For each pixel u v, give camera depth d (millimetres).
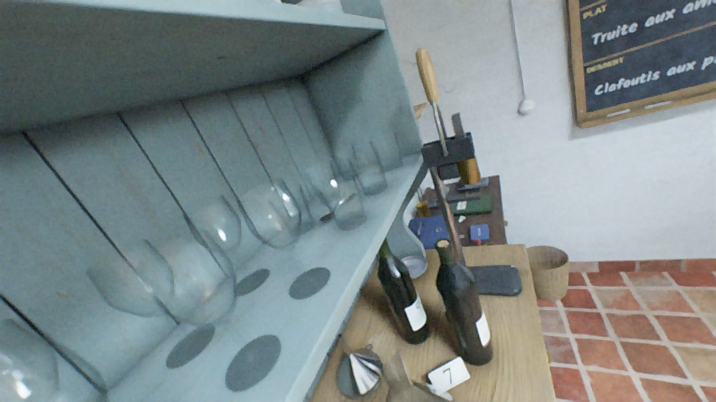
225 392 275
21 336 300
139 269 399
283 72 646
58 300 327
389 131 776
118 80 291
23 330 301
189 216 471
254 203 593
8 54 178
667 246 1458
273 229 627
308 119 807
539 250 1695
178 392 300
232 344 337
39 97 254
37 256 318
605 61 1200
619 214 1477
